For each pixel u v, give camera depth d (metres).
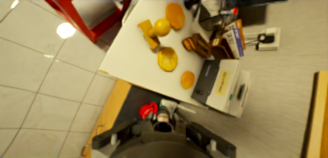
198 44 0.265
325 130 0.203
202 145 0.087
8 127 0.447
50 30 0.510
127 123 0.102
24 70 0.462
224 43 0.338
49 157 0.579
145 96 0.438
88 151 0.566
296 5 0.354
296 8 0.351
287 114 0.269
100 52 0.716
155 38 0.187
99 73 0.736
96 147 0.063
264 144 0.281
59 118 0.603
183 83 0.275
